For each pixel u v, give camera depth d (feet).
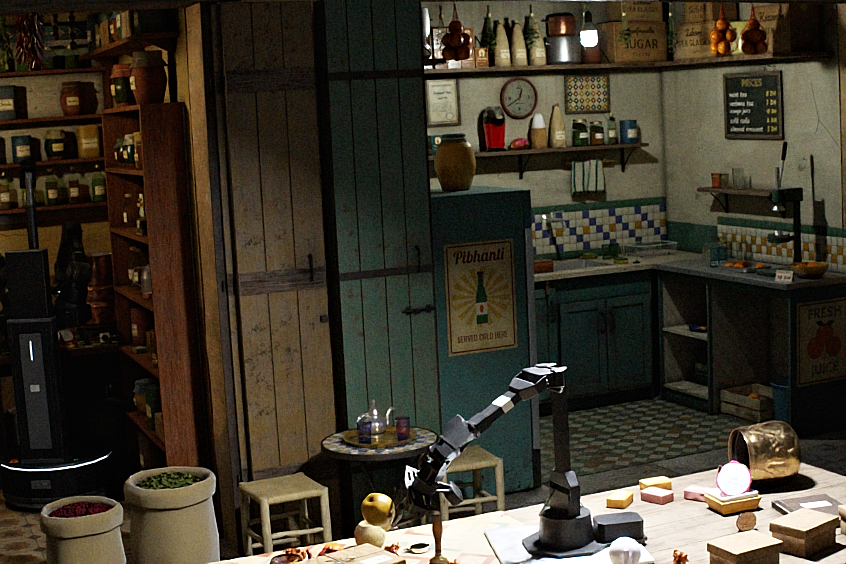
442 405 20.101
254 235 17.914
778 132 24.824
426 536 11.004
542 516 10.405
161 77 19.001
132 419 21.354
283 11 17.733
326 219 18.460
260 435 18.246
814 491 11.584
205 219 18.250
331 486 18.742
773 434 11.633
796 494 11.537
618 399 26.710
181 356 19.060
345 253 18.214
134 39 18.610
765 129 25.178
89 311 21.457
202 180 18.157
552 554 10.199
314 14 18.087
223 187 17.833
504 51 25.836
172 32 18.602
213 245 18.037
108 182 21.397
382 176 18.325
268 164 17.887
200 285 18.824
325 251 18.642
